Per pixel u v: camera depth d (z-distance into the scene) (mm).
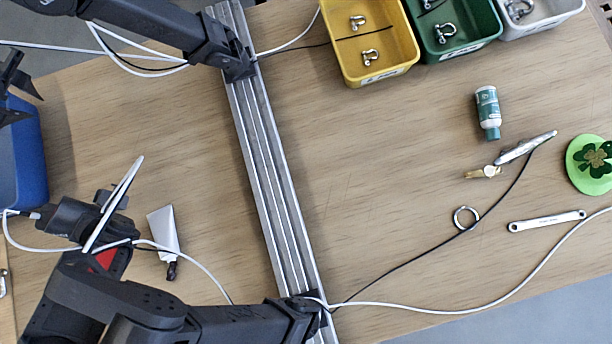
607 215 640
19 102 727
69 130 768
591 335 1358
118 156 746
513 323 1391
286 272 639
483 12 688
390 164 692
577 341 1358
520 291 629
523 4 725
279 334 450
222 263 686
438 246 652
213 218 704
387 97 718
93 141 758
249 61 695
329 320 612
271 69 752
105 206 518
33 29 1850
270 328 426
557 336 1368
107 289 280
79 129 766
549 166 665
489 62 713
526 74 701
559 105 684
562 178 659
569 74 694
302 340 541
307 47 740
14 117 582
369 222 675
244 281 676
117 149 750
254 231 692
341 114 720
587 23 709
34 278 714
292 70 747
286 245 641
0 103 745
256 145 681
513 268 638
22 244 729
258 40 767
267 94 742
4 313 702
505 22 667
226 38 606
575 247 635
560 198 652
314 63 746
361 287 655
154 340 275
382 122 709
